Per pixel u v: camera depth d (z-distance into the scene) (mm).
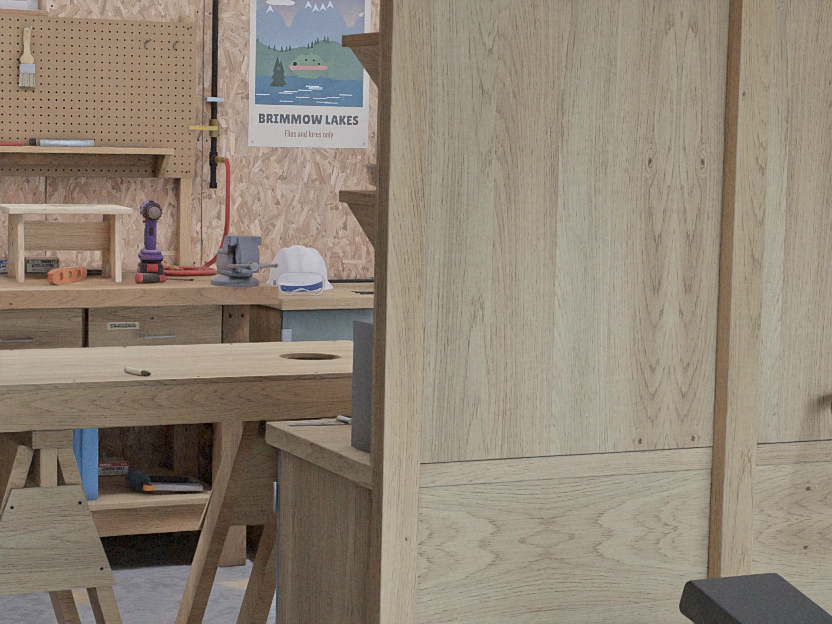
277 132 6690
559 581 3005
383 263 2800
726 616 2444
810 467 3188
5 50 6226
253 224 6687
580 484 3005
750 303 3058
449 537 2916
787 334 3140
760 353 3121
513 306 2922
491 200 2889
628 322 3011
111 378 4199
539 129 2912
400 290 2798
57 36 6292
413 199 2793
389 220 2781
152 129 6457
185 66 6484
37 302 5662
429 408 2879
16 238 5907
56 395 4109
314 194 6772
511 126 2892
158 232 6546
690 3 3003
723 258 3060
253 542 6407
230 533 6101
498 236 2900
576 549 3013
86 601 5634
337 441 3071
